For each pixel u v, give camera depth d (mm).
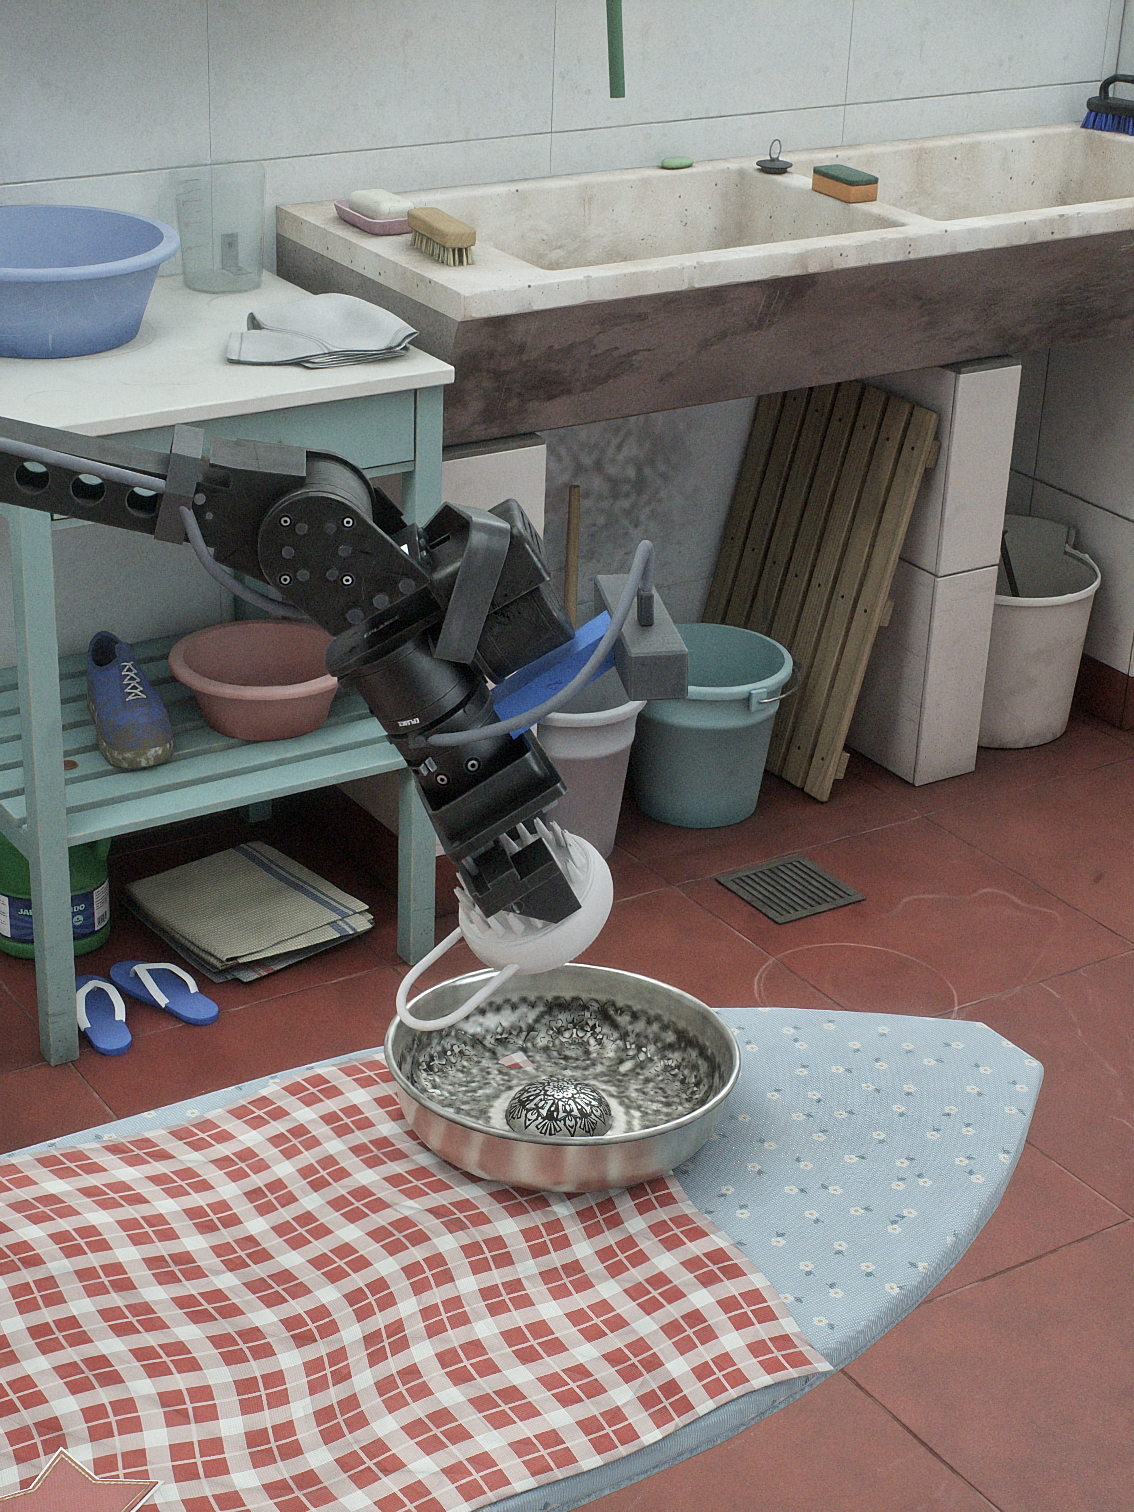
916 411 3630
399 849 3263
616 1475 1198
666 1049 1498
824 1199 1388
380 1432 1201
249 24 3233
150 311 3140
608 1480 1197
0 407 2774
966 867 3617
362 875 3527
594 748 3471
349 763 3154
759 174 3641
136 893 3387
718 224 3696
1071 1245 2811
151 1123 1429
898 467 3657
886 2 3772
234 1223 1346
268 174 3327
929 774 3850
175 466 1230
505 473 3205
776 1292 1307
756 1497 2425
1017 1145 1451
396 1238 1339
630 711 3466
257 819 3660
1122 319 3711
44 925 2974
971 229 3390
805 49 3724
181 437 1254
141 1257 1316
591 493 3820
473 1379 1238
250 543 1256
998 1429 2526
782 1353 1265
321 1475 1173
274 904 3371
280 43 3266
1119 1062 3159
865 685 3900
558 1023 1521
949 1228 1368
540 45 3478
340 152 3376
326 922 3336
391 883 3477
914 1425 2527
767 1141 1436
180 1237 1333
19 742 3173
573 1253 1333
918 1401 2560
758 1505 2415
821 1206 1382
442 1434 1201
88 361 2941
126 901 3417
